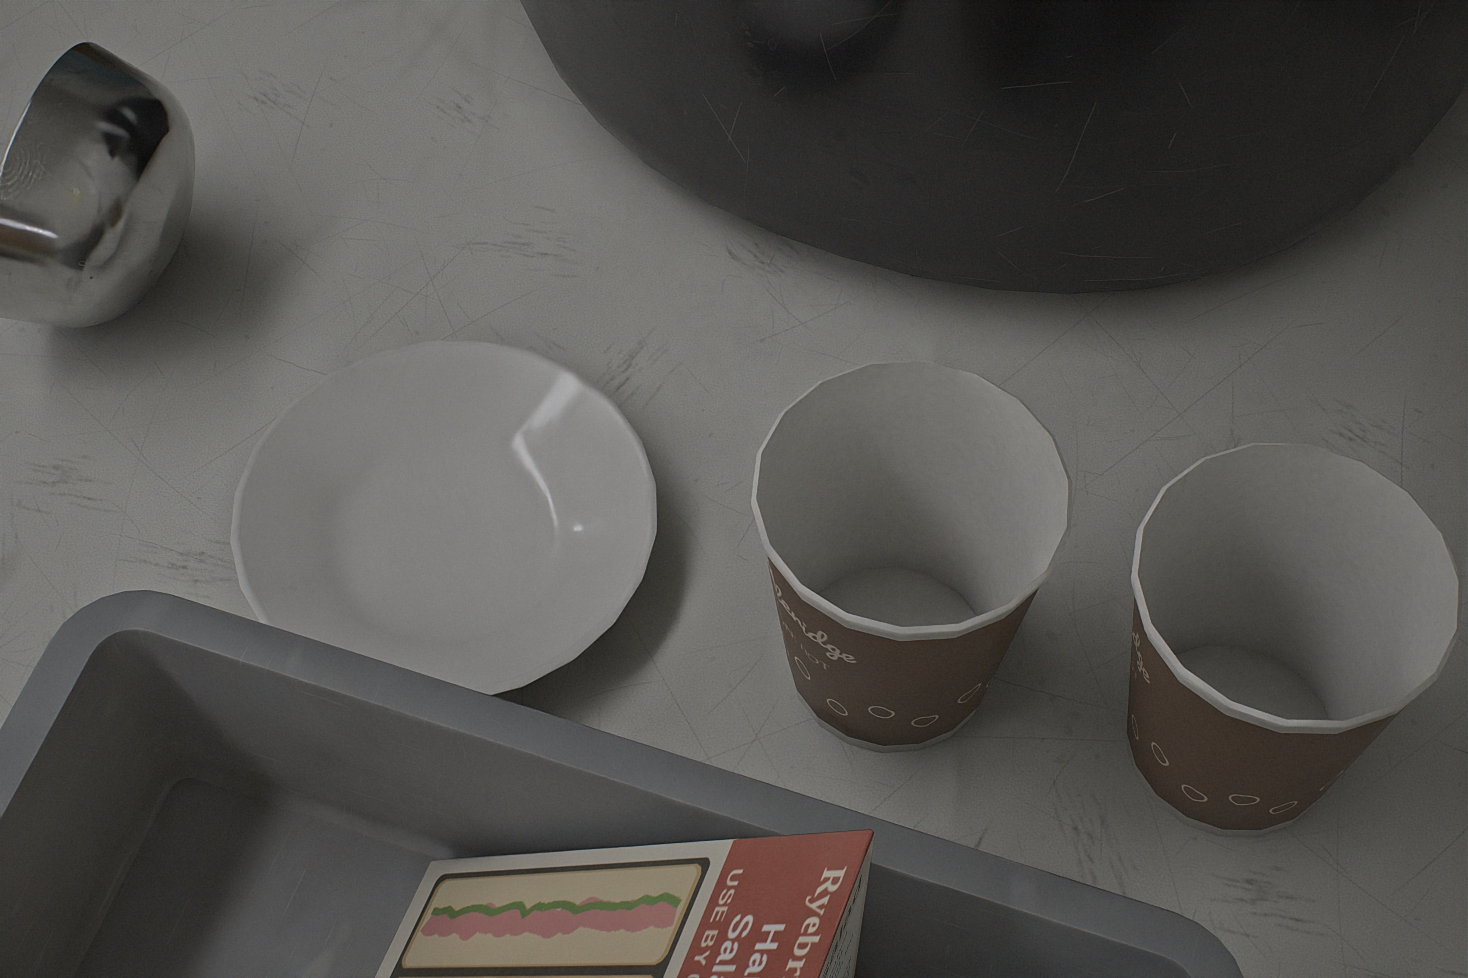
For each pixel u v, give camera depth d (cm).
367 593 66.8
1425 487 69.6
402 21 78.9
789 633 61.6
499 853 62.2
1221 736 57.6
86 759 59.2
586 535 67.3
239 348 71.9
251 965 61.2
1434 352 72.1
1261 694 65.3
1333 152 68.1
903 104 64.9
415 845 63.0
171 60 77.9
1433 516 69.1
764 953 50.6
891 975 60.1
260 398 70.9
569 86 75.3
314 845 63.0
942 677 59.8
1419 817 64.1
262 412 70.7
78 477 69.4
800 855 51.8
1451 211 75.0
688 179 72.5
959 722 64.6
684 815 56.4
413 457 69.2
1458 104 77.3
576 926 56.1
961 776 64.6
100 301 67.9
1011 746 65.1
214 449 70.0
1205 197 67.5
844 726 64.0
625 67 70.1
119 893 62.2
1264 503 61.1
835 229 70.5
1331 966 61.8
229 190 75.1
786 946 50.2
